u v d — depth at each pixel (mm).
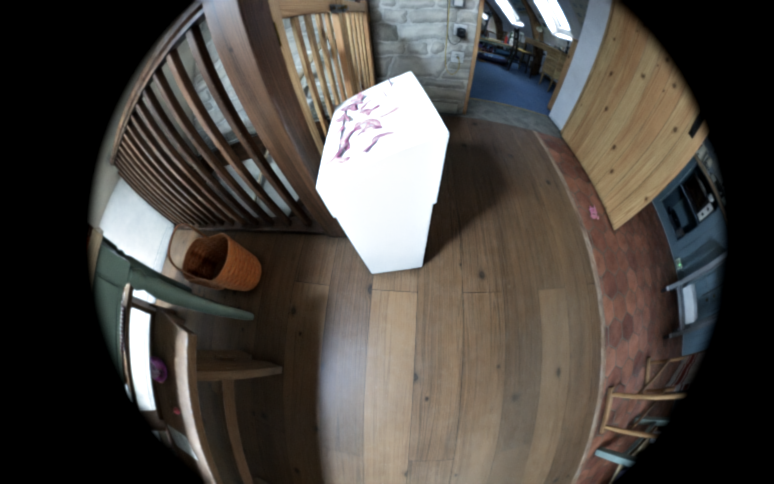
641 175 508
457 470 351
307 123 407
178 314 573
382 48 822
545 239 783
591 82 655
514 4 1429
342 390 530
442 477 336
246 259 630
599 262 715
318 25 293
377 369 572
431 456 397
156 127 179
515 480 265
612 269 689
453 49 804
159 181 400
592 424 323
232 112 278
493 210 854
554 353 553
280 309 658
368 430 457
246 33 111
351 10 402
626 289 625
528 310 646
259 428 389
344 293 696
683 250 487
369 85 930
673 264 621
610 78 468
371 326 643
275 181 523
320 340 613
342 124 345
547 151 1092
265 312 648
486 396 509
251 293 681
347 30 444
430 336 625
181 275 692
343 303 679
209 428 281
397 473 354
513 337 604
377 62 915
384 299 687
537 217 838
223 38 94
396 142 252
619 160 663
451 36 721
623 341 498
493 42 2159
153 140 210
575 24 711
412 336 626
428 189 328
